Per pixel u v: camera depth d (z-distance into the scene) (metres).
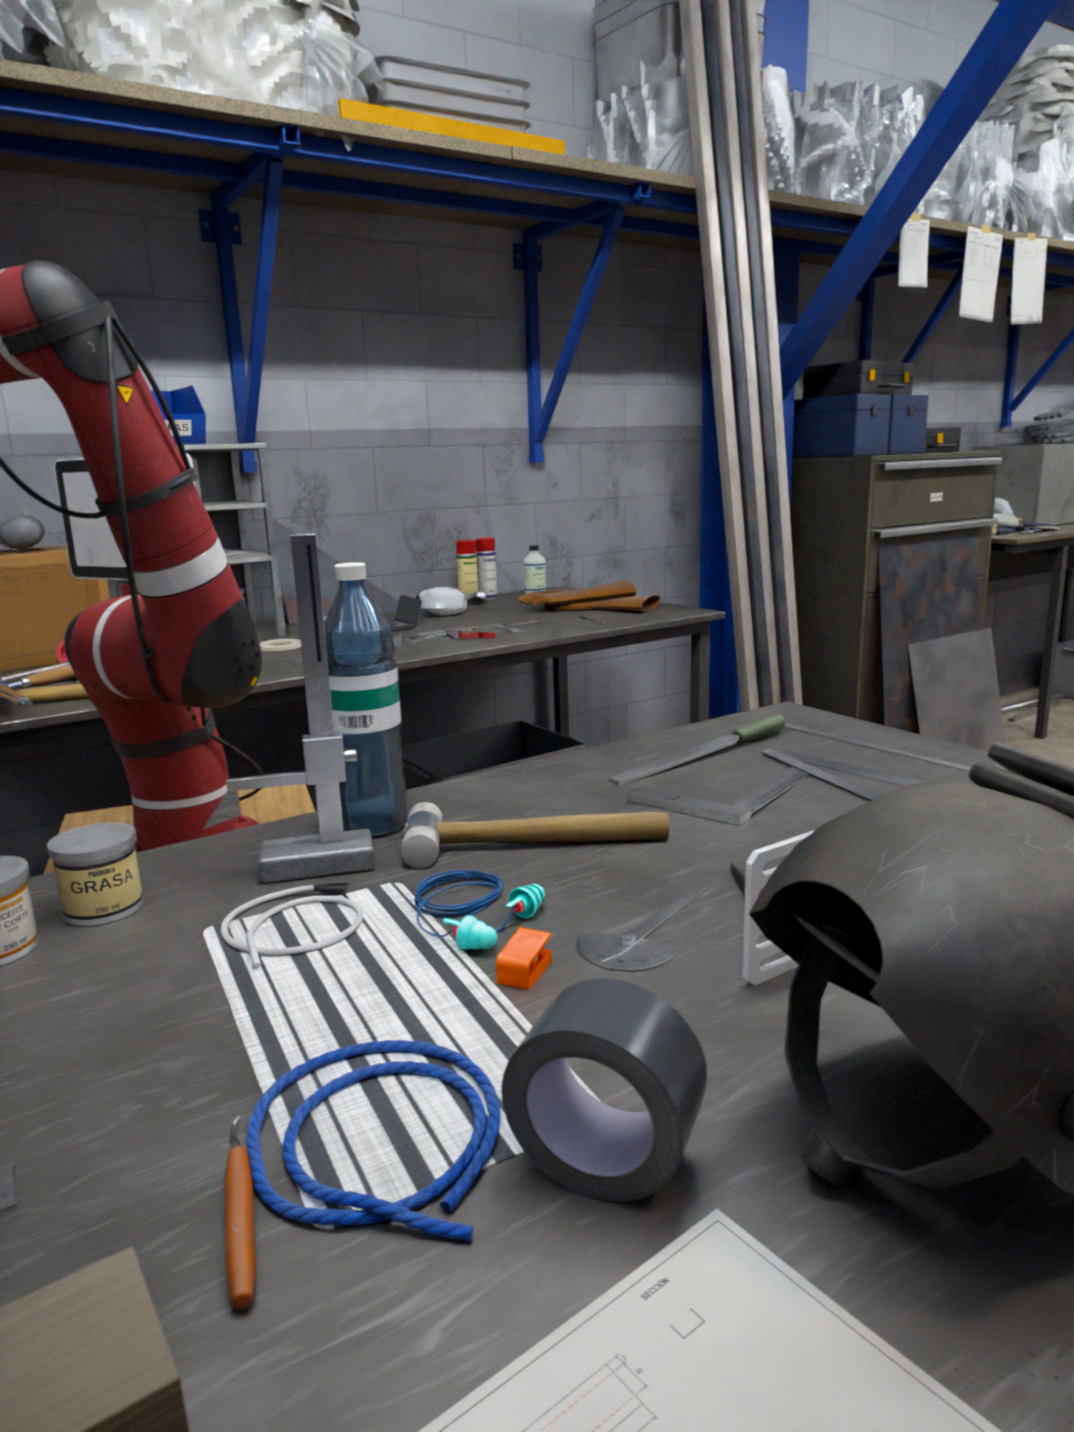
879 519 3.467
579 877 0.979
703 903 0.913
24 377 0.959
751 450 2.740
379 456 2.940
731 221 2.653
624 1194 0.544
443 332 2.972
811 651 3.760
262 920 0.898
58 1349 0.425
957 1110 0.616
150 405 0.990
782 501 2.831
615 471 3.444
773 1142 0.594
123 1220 0.549
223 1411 0.436
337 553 2.929
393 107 2.280
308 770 0.987
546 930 0.871
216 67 1.963
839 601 3.602
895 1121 0.608
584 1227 0.533
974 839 0.496
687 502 3.661
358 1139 0.607
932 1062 0.447
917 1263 0.502
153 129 1.937
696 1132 0.605
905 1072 0.656
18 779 2.566
